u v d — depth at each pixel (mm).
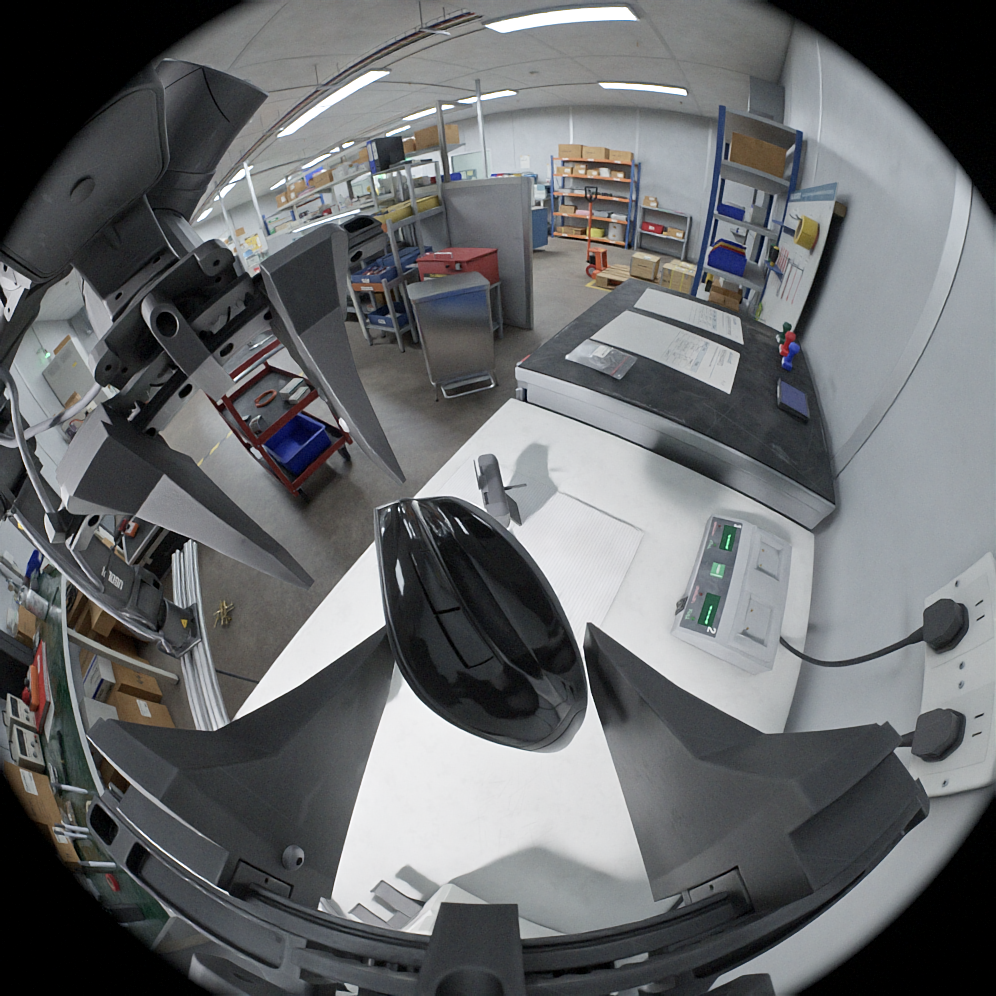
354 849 206
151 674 861
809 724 225
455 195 1870
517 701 72
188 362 62
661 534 415
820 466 392
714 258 1332
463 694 65
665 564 389
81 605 794
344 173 1751
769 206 1301
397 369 2353
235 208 5486
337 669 67
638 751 57
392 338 2709
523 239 1972
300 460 1511
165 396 66
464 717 65
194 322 61
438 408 2015
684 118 2351
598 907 160
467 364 1924
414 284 1653
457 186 1795
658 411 469
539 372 541
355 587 396
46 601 407
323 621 369
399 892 163
